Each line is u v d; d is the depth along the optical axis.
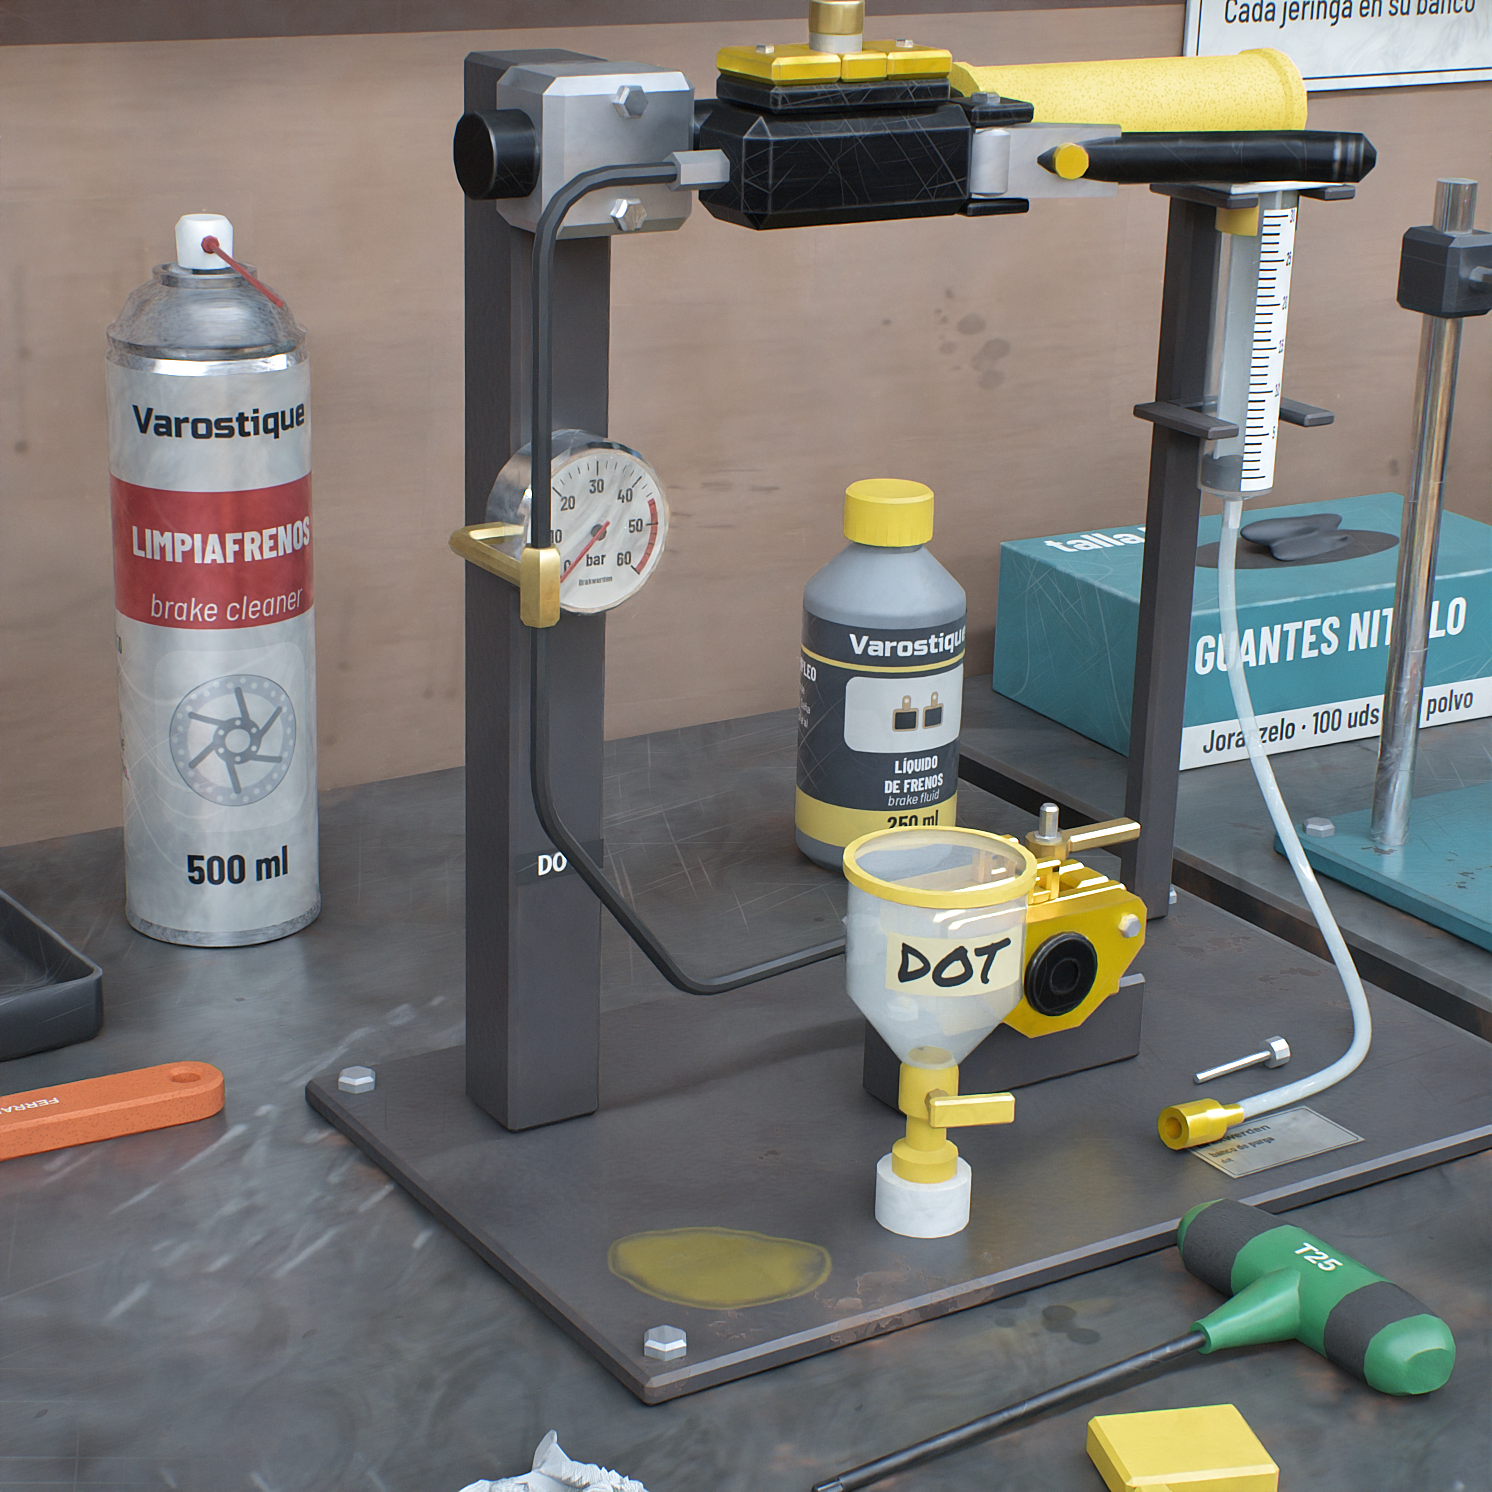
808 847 1.111
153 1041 0.955
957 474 1.316
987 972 0.797
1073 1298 0.818
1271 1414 0.766
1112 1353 0.792
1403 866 1.103
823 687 1.086
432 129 1.135
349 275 1.134
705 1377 0.766
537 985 0.870
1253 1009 0.983
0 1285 0.809
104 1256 0.825
